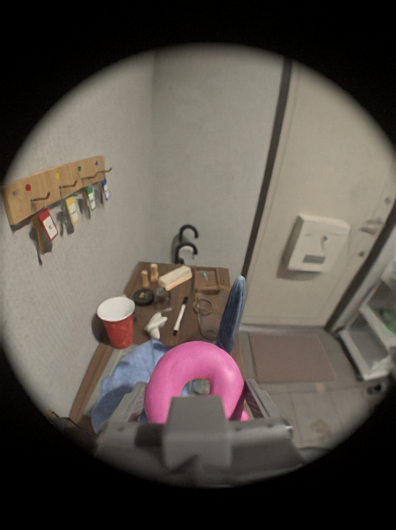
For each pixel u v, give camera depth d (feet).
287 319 5.206
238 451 0.288
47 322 0.953
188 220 3.422
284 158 2.994
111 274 1.771
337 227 3.369
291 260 3.762
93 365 1.346
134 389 0.566
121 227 1.921
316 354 4.609
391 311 4.036
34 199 0.740
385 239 3.577
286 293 4.657
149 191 2.824
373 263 3.918
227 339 1.086
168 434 0.254
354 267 4.217
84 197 1.126
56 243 1.002
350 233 3.732
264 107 2.455
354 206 3.410
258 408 0.487
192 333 1.680
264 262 4.145
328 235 3.446
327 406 3.588
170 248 3.746
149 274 2.298
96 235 1.445
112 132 1.481
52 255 0.977
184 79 2.265
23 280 0.781
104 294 1.651
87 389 1.198
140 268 2.379
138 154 2.179
